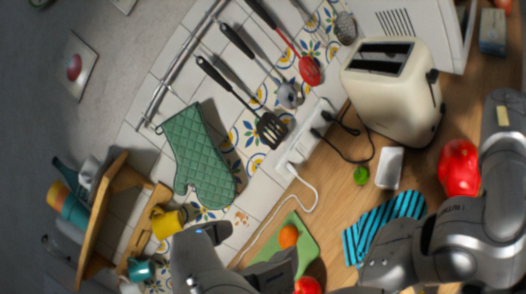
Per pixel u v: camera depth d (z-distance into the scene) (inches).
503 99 3.17
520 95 2.43
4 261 15.68
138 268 22.72
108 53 17.42
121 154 19.30
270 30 21.84
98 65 17.37
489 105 3.89
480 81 10.20
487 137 3.51
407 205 13.80
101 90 18.36
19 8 9.15
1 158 13.20
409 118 13.18
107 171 15.54
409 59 11.89
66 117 17.40
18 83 12.60
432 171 13.00
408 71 11.62
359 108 19.74
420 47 11.23
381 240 7.41
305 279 16.10
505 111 2.92
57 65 14.82
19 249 17.54
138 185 22.75
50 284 16.99
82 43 15.50
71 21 14.21
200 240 5.40
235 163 25.66
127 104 19.96
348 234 17.54
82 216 16.03
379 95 14.64
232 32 18.55
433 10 10.80
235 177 26.26
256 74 23.06
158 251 26.34
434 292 5.09
